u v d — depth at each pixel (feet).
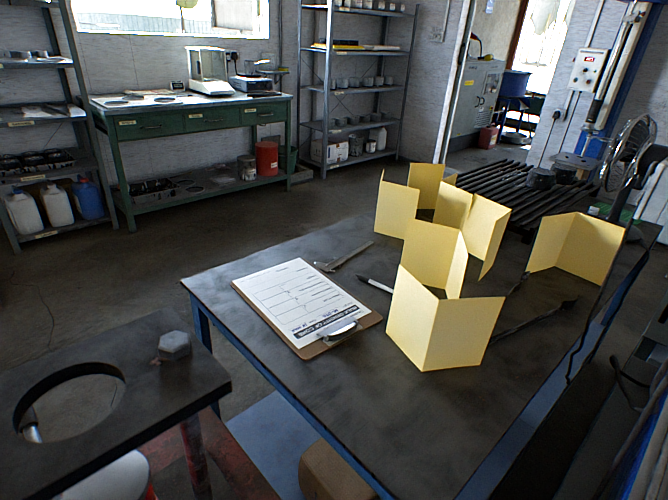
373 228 4.329
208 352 1.598
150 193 9.379
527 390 2.471
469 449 2.096
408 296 2.538
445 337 2.436
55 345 6.057
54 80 8.663
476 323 2.420
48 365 1.492
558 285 3.550
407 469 1.980
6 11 7.727
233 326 2.820
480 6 18.291
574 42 10.505
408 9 13.651
